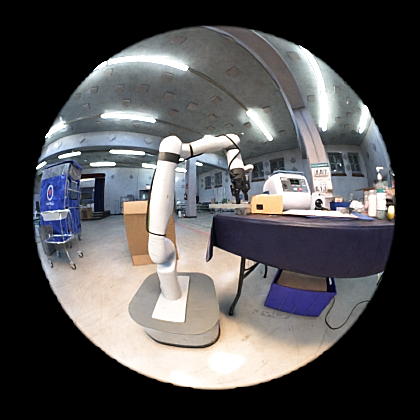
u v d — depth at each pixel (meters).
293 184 0.499
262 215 0.385
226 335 0.296
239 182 0.430
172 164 0.328
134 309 0.229
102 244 1.225
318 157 1.298
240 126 3.578
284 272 0.594
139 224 1.040
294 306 0.338
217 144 0.417
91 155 2.881
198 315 0.292
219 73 1.119
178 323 0.232
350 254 0.082
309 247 0.189
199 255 1.456
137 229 1.027
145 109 2.008
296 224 0.222
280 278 0.542
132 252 0.973
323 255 0.153
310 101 1.072
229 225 0.403
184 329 0.205
